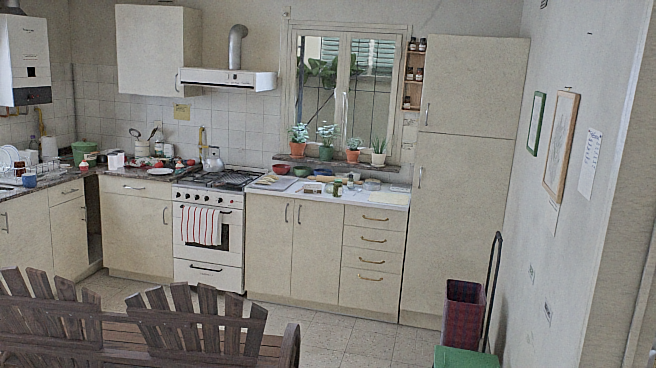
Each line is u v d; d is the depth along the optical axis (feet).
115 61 13.823
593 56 5.442
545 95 7.640
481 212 10.571
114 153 12.487
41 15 12.898
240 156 13.619
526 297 7.459
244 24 12.778
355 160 12.524
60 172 11.985
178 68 11.829
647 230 4.284
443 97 10.218
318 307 12.184
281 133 13.173
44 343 7.009
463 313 8.743
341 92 12.535
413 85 12.164
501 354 9.020
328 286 11.761
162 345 6.894
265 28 12.680
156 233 12.495
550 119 7.200
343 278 11.628
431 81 10.200
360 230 11.268
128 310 6.450
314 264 11.714
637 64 4.080
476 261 10.832
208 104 13.487
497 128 10.119
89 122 14.437
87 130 14.512
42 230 11.220
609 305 4.497
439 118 10.330
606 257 4.409
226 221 11.897
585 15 5.954
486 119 10.127
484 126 10.166
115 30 13.614
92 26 13.740
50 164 12.065
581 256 5.074
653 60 3.989
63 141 14.143
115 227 12.729
